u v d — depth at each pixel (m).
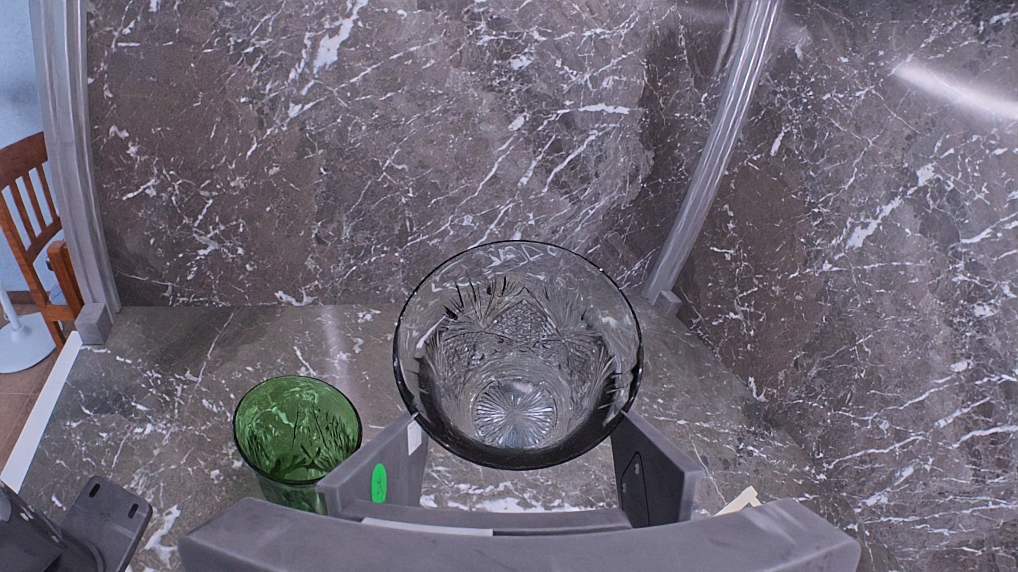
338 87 0.387
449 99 0.449
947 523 0.263
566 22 0.442
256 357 0.415
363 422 0.395
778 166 0.566
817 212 0.507
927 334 0.337
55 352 0.926
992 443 0.236
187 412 0.315
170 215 0.365
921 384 0.338
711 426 0.522
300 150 0.407
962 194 0.286
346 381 0.435
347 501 0.065
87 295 0.314
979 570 0.211
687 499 0.066
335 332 0.496
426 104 0.442
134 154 0.305
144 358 0.338
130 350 0.336
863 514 0.380
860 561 0.313
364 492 0.074
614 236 0.694
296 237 0.463
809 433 0.501
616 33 0.475
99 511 0.181
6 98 0.640
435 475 0.367
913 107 0.331
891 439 0.368
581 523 0.061
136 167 0.313
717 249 0.695
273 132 0.381
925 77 0.304
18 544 0.081
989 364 0.253
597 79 0.508
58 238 0.988
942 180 0.310
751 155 0.613
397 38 0.381
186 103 0.311
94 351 0.307
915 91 0.323
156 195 0.343
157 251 0.376
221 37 0.292
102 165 0.287
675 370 0.624
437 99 0.444
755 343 0.618
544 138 0.532
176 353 0.367
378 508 0.066
